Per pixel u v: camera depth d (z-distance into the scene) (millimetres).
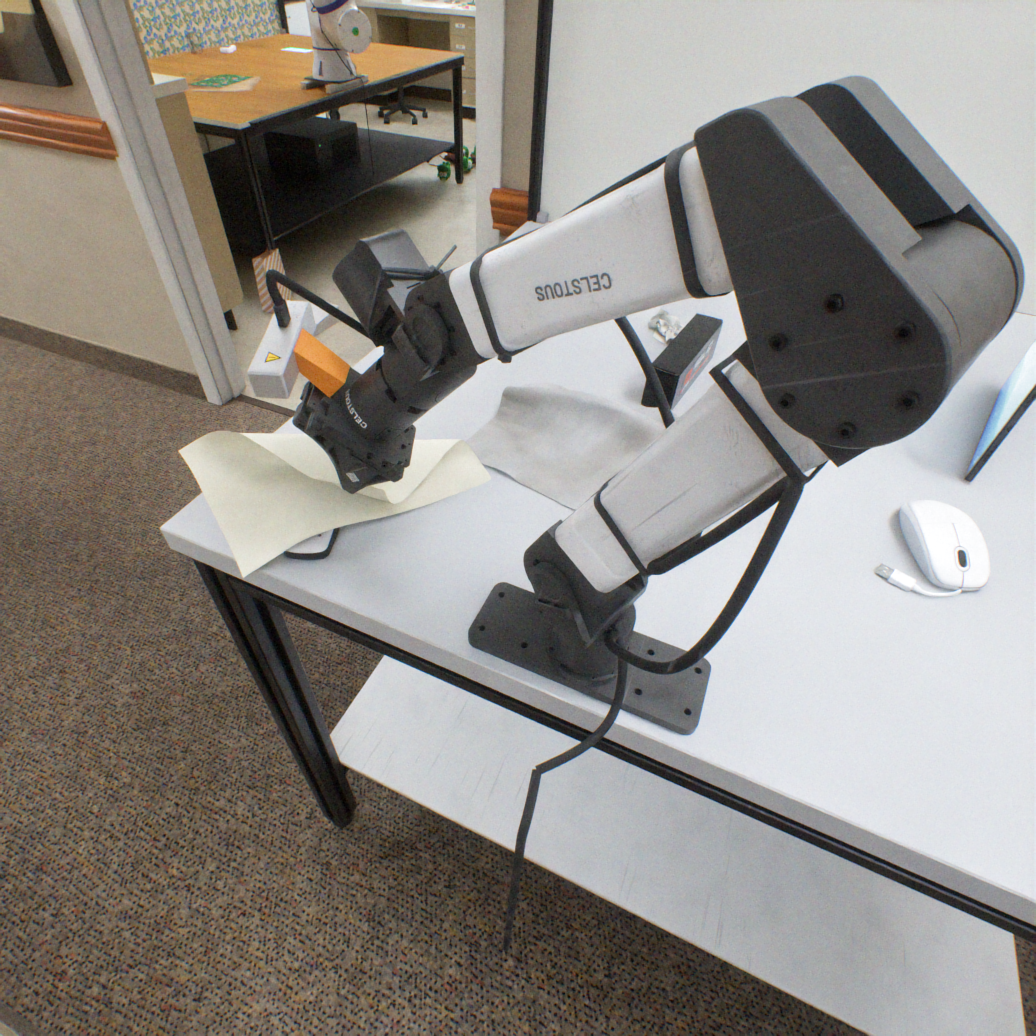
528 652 515
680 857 996
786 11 900
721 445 286
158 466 1987
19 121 1711
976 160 918
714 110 1014
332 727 1377
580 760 1105
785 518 257
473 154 4394
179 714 1389
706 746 472
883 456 733
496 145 1251
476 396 798
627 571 384
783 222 200
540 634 528
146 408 2208
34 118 1670
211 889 1147
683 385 782
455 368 395
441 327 376
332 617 581
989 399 827
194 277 1941
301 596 580
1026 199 922
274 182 3305
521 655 513
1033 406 818
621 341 910
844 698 504
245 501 645
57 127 1666
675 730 477
